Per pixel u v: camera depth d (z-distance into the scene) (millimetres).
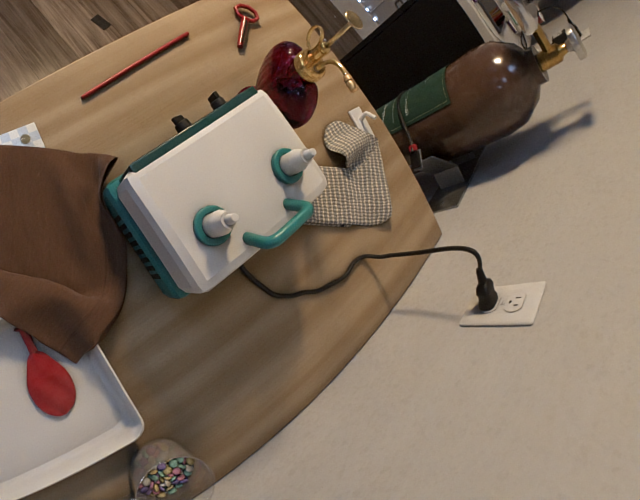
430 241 432
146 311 417
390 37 747
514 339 171
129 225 387
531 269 199
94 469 372
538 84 253
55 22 1435
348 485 224
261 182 331
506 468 91
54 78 485
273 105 353
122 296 404
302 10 1491
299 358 399
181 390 394
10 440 378
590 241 122
